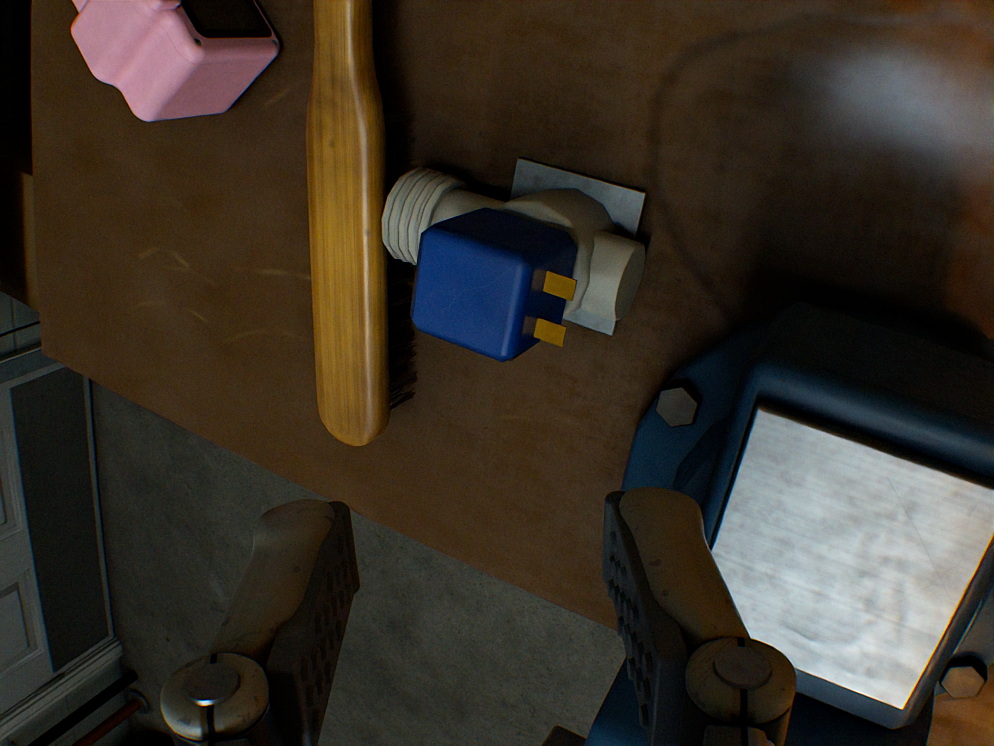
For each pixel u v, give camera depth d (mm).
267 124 342
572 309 266
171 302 403
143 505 1987
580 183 284
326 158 289
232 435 411
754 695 82
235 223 367
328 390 322
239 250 371
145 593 2115
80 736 2232
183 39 284
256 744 84
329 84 279
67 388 1866
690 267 278
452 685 1667
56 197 425
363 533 1646
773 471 189
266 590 102
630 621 102
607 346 301
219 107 336
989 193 228
